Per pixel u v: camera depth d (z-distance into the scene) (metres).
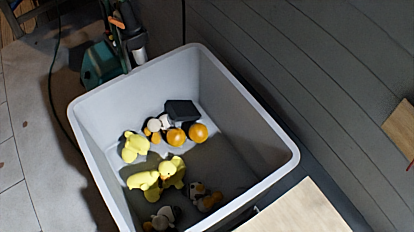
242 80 1.061
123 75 1.000
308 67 0.710
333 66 0.628
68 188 1.660
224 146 1.217
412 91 0.453
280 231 0.771
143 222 1.046
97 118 1.050
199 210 1.045
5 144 1.819
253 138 1.023
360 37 0.514
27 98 2.042
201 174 1.152
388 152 0.579
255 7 0.774
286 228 0.775
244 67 1.001
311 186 0.841
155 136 1.175
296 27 0.673
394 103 0.509
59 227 1.525
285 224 0.782
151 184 1.046
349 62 0.576
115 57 1.470
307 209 0.803
